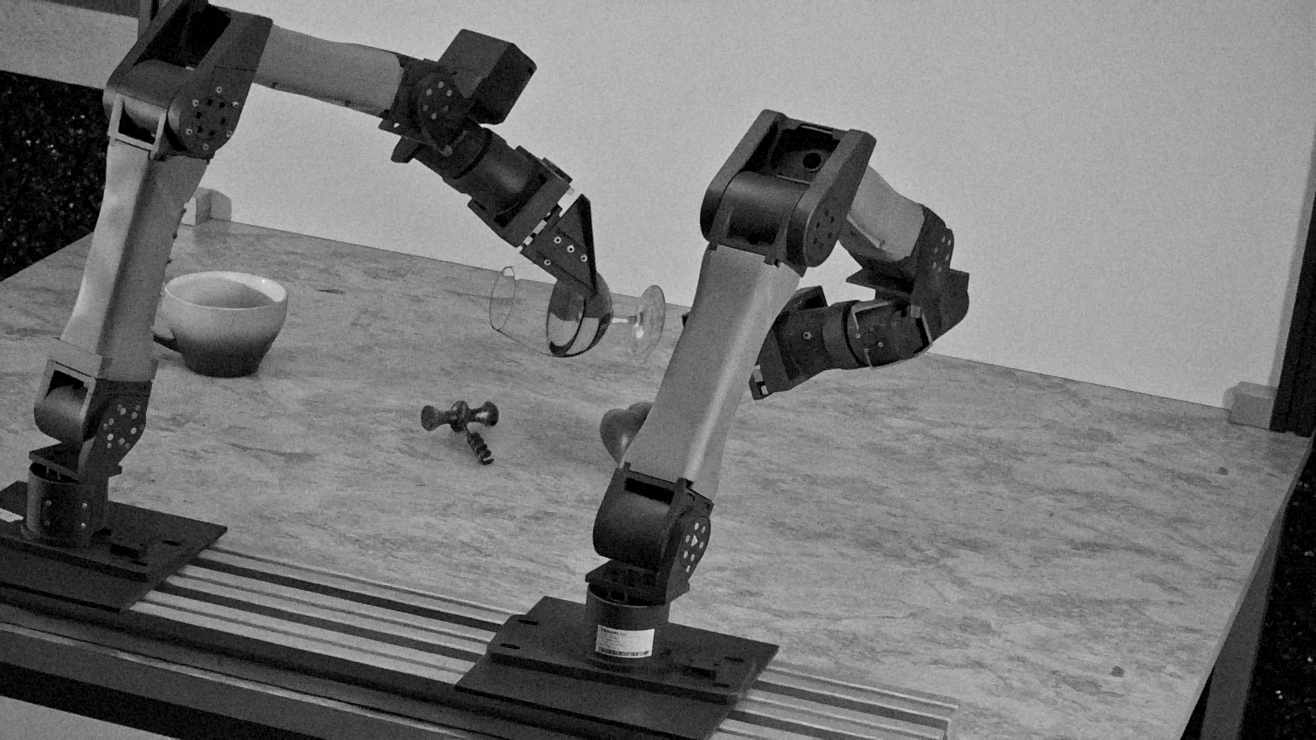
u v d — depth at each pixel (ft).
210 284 10.218
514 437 9.817
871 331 8.797
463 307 10.900
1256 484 10.019
